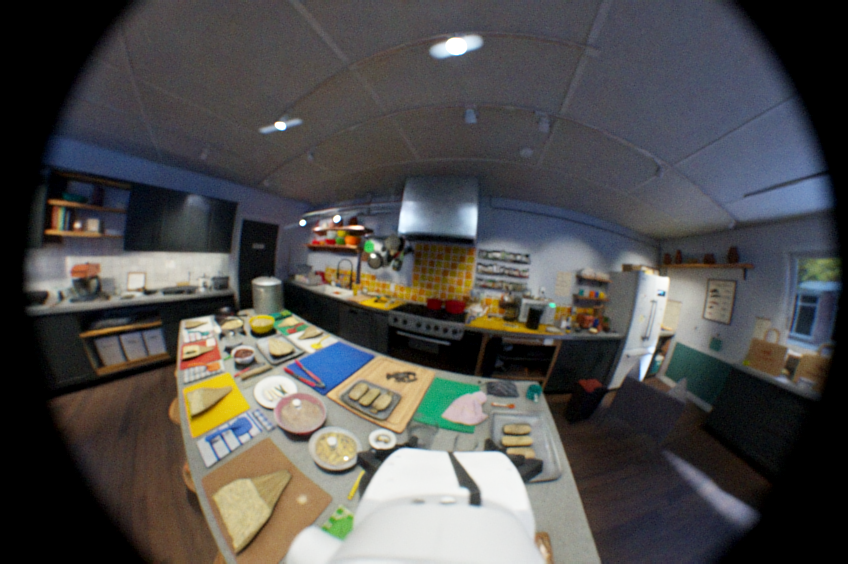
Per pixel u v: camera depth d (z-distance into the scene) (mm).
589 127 550
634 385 601
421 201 1999
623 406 608
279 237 2567
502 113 783
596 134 577
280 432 251
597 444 574
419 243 2658
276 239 2512
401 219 2070
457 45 270
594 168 937
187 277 745
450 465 70
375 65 442
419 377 795
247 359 442
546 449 303
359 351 965
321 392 526
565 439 816
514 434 408
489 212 2380
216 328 521
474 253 2449
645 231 1410
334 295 2349
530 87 485
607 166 809
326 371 681
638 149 416
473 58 391
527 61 319
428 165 1719
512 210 2288
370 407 522
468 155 1426
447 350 1966
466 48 333
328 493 134
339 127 982
